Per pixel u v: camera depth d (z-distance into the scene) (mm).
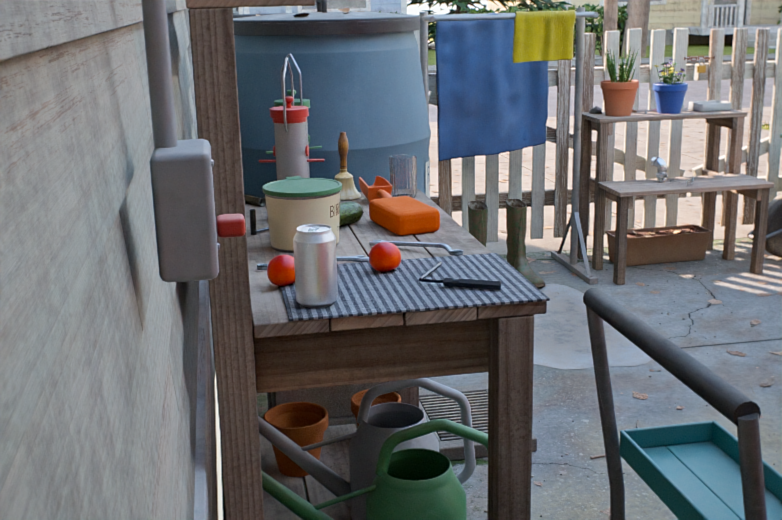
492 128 4566
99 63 651
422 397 3133
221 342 1436
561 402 3181
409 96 2525
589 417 3064
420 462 1847
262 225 2068
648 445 1389
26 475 336
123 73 807
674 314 4026
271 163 2460
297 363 1533
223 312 1425
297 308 1489
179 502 1096
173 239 721
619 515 1417
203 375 1867
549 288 4413
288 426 2290
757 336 3748
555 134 4925
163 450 934
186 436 1311
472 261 1732
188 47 3293
